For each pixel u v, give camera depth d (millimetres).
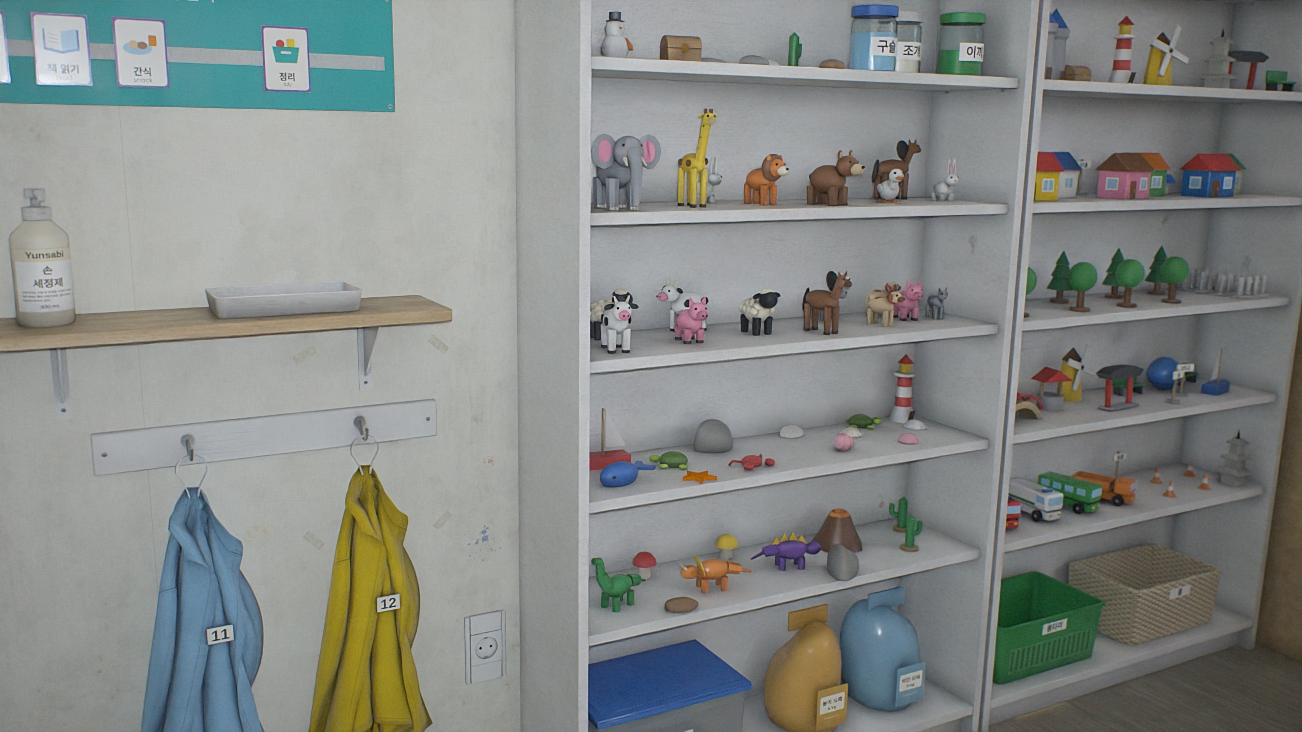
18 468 1532
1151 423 2666
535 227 1733
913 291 2039
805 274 2090
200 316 1524
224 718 1658
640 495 1748
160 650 1604
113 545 1610
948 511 2213
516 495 1908
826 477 2208
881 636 2158
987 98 2032
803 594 1949
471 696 1939
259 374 1664
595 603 1872
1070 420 2249
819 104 2033
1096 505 2351
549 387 1738
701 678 1956
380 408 1749
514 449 1890
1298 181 2437
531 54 1690
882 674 2157
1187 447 2732
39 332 1389
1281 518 2587
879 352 2214
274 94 1596
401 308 1619
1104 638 2506
